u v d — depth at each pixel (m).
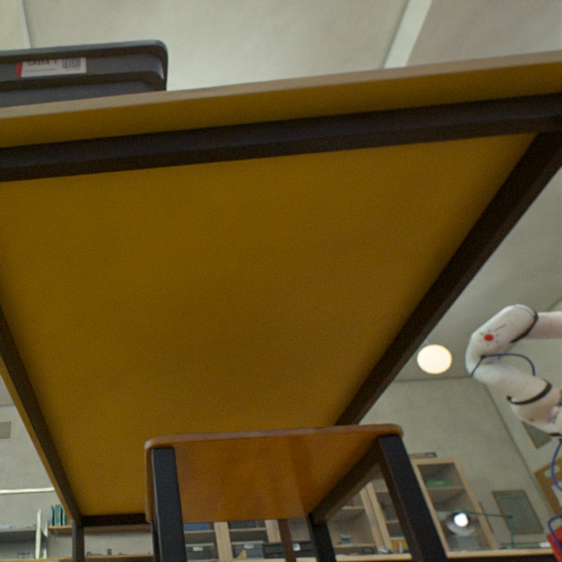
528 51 3.068
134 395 1.101
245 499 0.903
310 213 0.687
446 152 0.612
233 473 0.793
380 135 0.546
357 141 0.552
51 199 0.660
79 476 1.510
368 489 5.149
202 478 0.809
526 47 3.048
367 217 0.694
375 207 0.680
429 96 0.553
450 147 0.606
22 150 0.587
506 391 1.592
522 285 4.872
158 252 0.743
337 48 3.033
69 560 5.403
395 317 0.884
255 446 0.706
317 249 0.743
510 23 2.936
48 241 0.721
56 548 5.645
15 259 0.750
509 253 4.506
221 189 0.651
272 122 0.570
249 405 1.149
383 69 0.546
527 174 0.610
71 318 0.870
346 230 0.713
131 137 0.580
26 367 0.999
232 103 0.556
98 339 0.923
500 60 0.534
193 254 0.747
